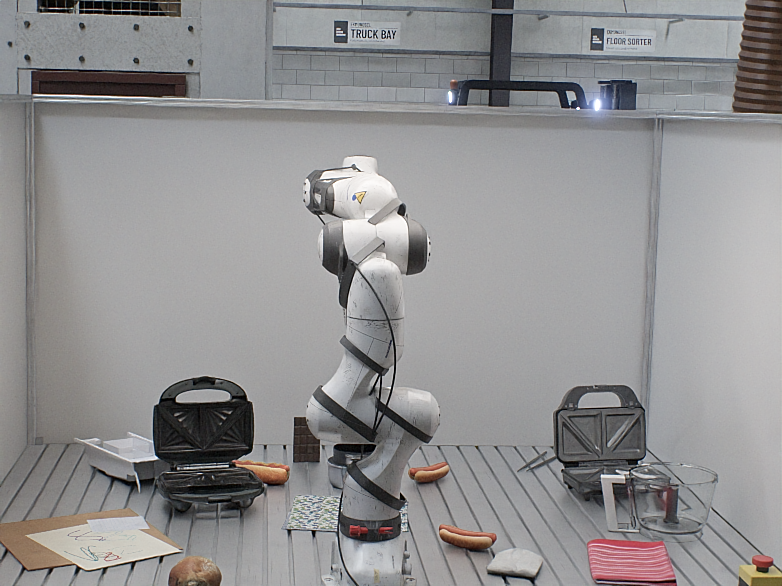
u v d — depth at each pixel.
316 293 3.863
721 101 20.891
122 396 3.854
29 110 3.720
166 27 3.892
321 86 20.549
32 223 3.754
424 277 3.882
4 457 3.491
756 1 4.183
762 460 3.061
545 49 20.653
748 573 2.749
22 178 3.691
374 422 2.700
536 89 13.943
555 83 13.944
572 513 3.318
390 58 20.550
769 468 3.018
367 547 2.710
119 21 3.883
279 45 20.439
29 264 3.771
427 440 2.739
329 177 3.124
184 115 3.771
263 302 3.853
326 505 3.319
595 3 20.606
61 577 2.785
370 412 2.705
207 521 3.180
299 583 2.786
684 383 3.634
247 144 3.795
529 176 3.871
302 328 3.872
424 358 3.911
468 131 3.840
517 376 3.941
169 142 3.776
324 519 3.207
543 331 3.930
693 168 3.584
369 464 2.743
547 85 13.942
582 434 3.563
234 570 2.853
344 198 2.887
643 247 3.923
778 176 2.991
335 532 3.123
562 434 3.553
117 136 3.763
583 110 3.840
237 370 3.872
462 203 3.865
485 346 3.922
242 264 3.835
